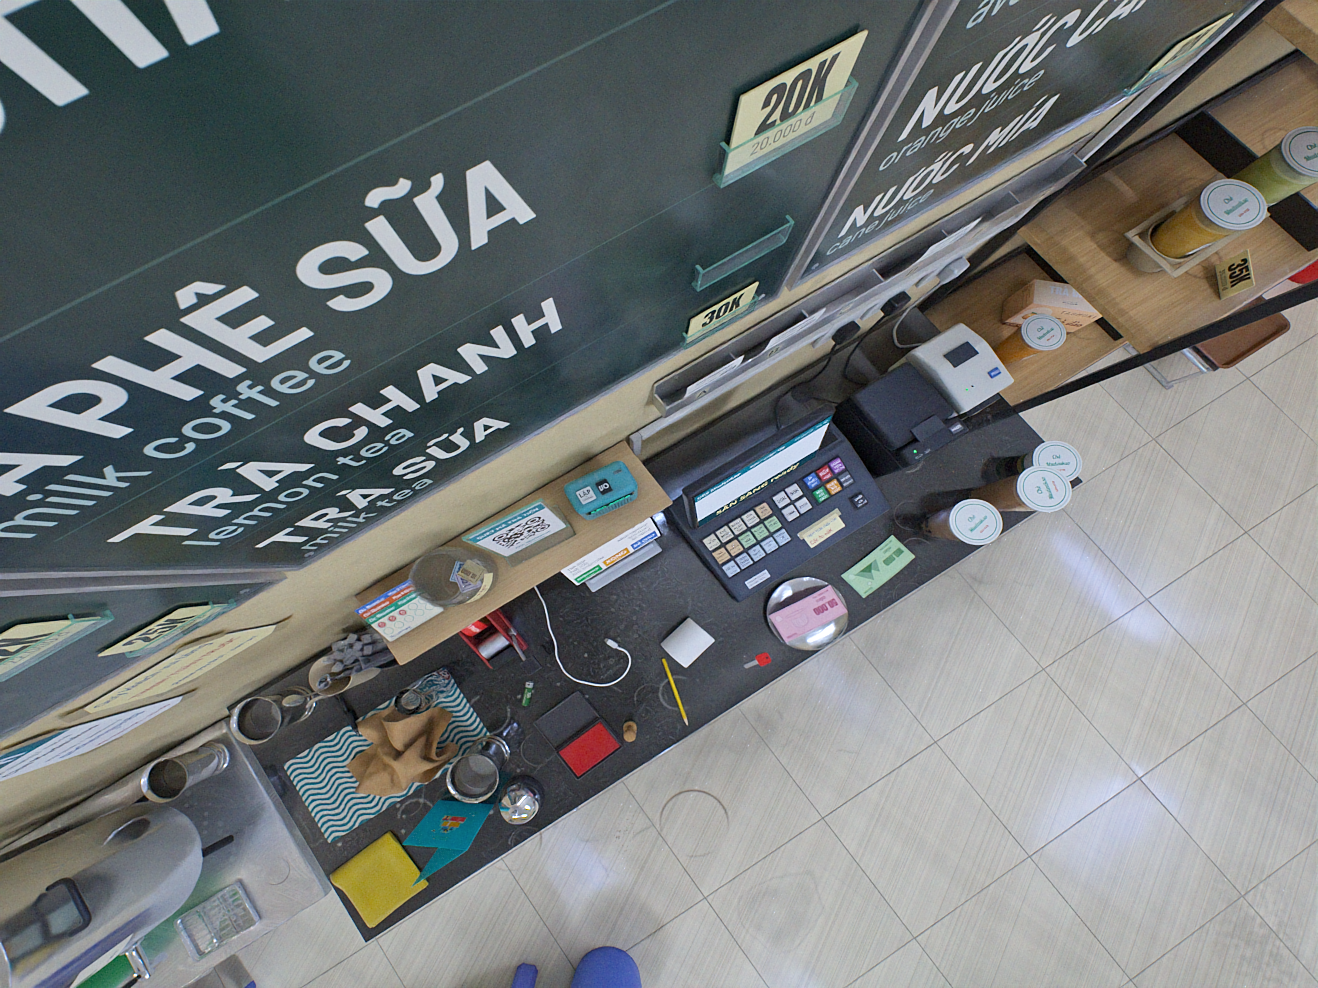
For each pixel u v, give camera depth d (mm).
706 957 1686
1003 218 698
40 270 142
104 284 154
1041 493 879
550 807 945
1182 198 823
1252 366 2021
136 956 861
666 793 1773
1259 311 684
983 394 962
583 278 292
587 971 1589
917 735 1798
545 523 687
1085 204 872
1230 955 1673
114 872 817
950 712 1810
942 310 1217
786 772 1782
